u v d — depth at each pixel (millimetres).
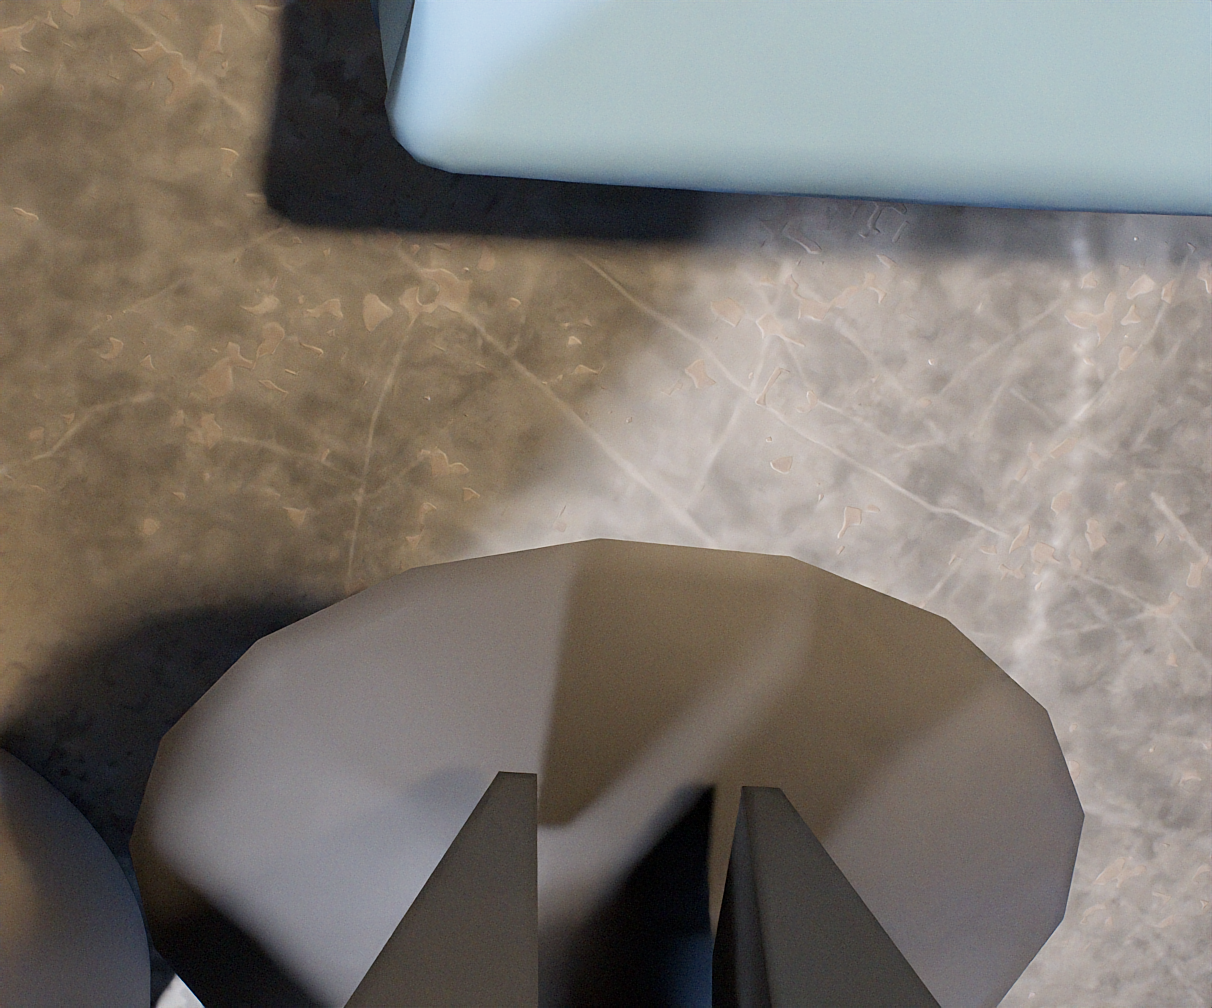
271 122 129
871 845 106
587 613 98
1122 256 141
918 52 109
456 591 98
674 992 104
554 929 104
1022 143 112
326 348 137
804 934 88
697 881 105
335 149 131
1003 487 147
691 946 105
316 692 101
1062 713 157
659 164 110
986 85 110
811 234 137
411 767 102
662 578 97
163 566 142
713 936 106
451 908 87
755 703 101
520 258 136
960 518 148
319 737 102
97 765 148
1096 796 161
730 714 101
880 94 110
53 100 127
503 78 107
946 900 110
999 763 105
